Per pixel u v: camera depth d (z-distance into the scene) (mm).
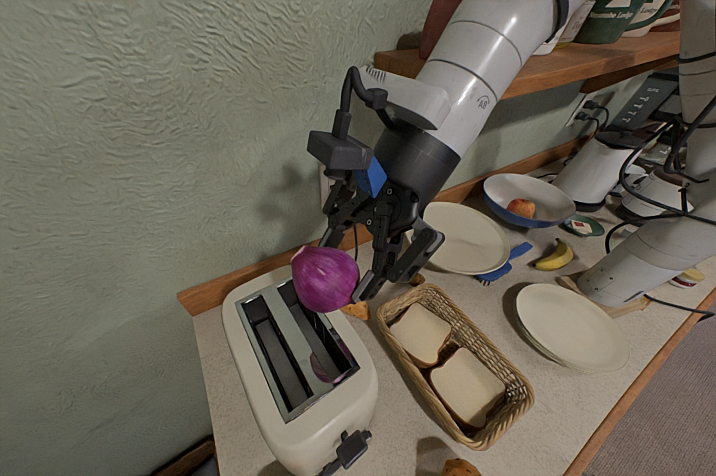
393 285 650
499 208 765
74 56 279
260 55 356
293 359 371
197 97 348
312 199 568
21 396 496
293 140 458
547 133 995
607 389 503
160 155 366
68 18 265
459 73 191
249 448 413
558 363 530
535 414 465
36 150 306
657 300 644
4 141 292
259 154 441
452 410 432
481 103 198
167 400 747
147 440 823
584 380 511
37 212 340
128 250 425
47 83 281
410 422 446
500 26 180
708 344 1550
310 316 435
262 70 367
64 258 386
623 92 1130
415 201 226
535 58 430
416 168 210
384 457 412
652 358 553
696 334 1589
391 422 445
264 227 543
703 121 406
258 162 449
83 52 280
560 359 511
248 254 567
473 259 620
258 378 314
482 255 631
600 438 449
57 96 289
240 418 440
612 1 489
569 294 619
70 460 685
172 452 969
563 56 442
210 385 473
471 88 192
